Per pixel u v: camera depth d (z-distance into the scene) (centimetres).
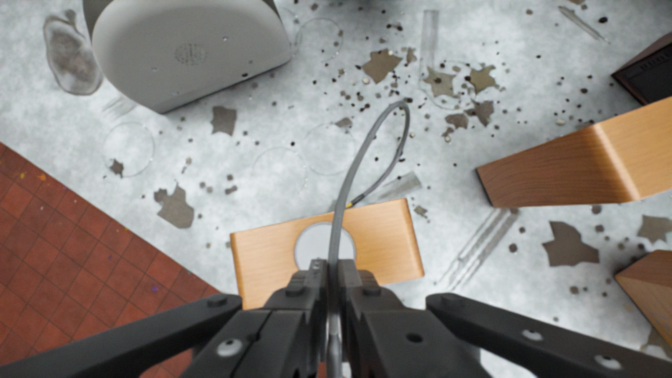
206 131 29.1
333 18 29.0
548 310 24.0
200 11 19.4
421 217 25.9
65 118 31.1
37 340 123.9
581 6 26.5
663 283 19.9
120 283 122.7
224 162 28.5
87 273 124.9
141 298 121.0
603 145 13.4
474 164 26.0
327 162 27.4
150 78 23.9
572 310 23.8
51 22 32.7
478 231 25.3
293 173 27.7
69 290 124.9
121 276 123.0
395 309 5.7
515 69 26.5
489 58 26.9
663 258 21.8
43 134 31.1
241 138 28.6
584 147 14.1
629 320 23.3
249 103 29.0
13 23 33.2
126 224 28.9
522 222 25.0
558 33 26.5
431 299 6.2
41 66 32.2
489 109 26.3
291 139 28.1
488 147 26.0
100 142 30.3
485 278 24.8
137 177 29.4
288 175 27.7
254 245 14.5
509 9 27.2
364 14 28.7
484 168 24.0
